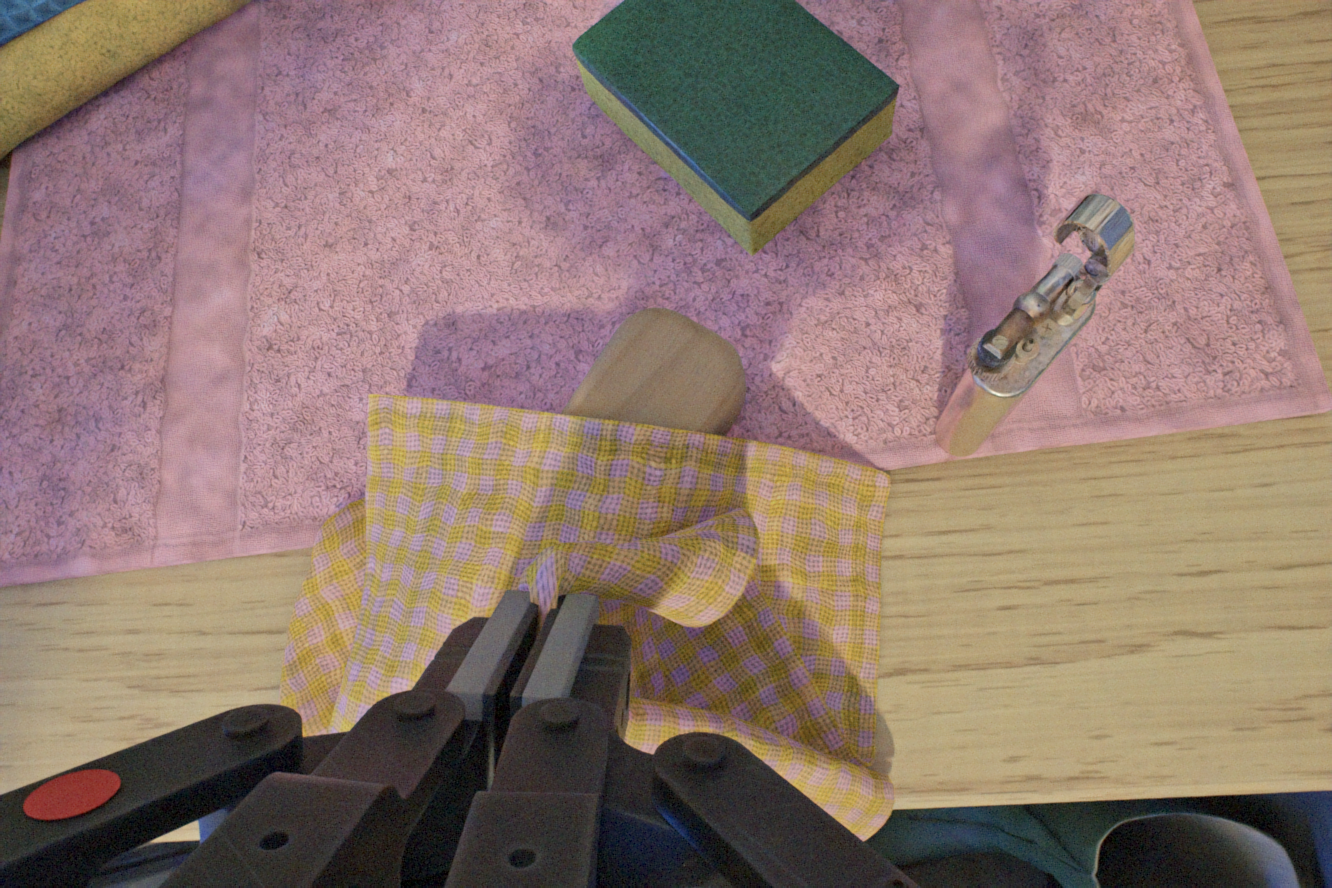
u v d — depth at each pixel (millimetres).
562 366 254
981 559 231
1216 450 233
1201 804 734
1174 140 255
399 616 211
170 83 298
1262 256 242
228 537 250
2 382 272
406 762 99
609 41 255
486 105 282
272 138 287
